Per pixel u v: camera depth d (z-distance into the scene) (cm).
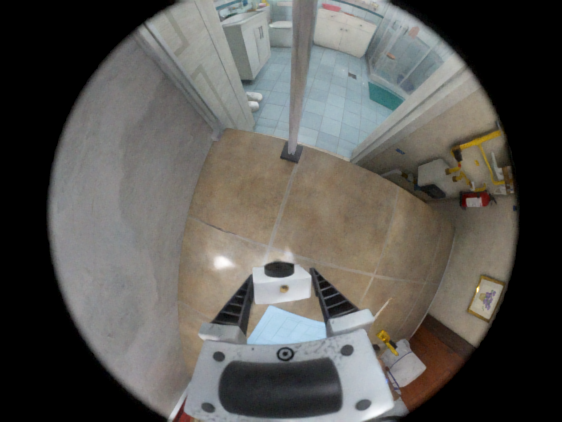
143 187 22.7
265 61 108.3
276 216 43.8
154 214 28.5
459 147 26.4
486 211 28.2
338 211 43.5
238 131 44.1
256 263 43.9
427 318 59.0
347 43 95.3
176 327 42.4
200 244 44.2
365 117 118.7
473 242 40.0
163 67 11.1
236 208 44.0
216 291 44.1
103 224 12.7
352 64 118.8
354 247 43.4
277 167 43.8
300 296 11.3
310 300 43.6
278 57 120.6
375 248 43.2
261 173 43.9
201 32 15.5
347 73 119.0
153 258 30.1
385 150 73.9
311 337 43.2
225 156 44.2
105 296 10.5
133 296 20.6
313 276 11.9
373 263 43.2
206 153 43.7
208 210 44.2
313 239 43.6
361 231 43.3
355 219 43.4
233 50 68.4
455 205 67.3
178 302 44.5
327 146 119.5
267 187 43.9
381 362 30.1
